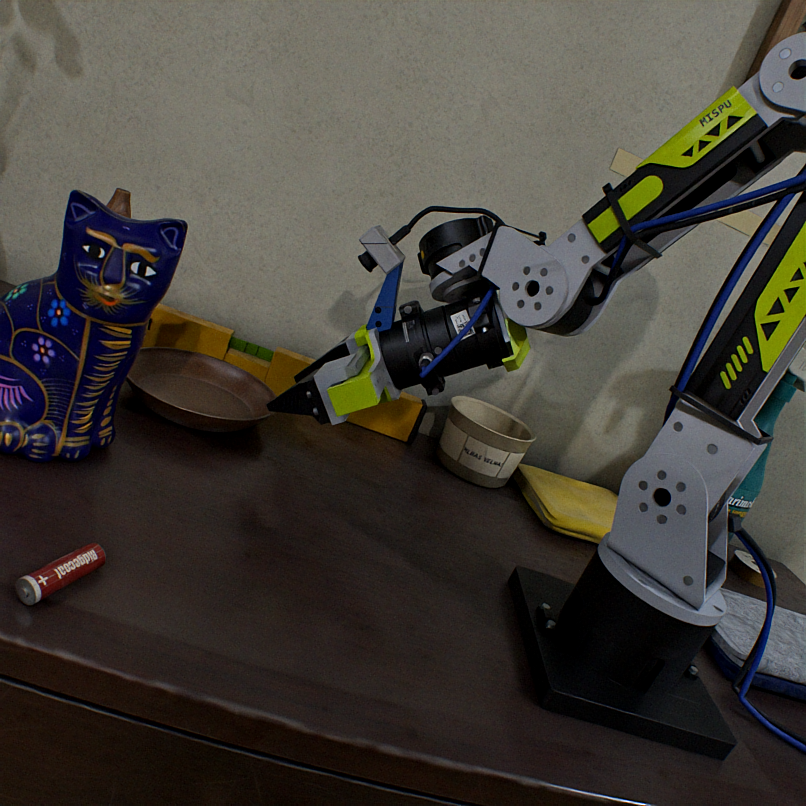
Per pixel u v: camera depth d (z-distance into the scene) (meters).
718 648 0.507
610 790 0.323
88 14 0.586
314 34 0.603
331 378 0.463
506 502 0.651
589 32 0.610
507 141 0.645
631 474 0.398
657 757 0.362
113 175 0.641
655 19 0.607
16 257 0.665
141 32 0.595
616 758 0.348
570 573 0.554
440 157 0.649
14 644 0.268
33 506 0.354
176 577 0.351
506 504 0.646
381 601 0.408
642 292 0.706
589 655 0.401
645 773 0.345
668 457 0.383
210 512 0.425
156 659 0.291
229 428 0.528
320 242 0.675
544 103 0.633
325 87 0.621
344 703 0.313
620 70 0.624
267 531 0.432
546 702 0.366
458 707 0.342
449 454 0.665
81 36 0.593
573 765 0.331
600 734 0.363
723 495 0.404
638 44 0.615
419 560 0.476
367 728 0.303
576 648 0.410
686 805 0.331
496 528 0.582
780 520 0.820
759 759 0.396
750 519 0.817
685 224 0.369
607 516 0.675
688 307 0.713
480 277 0.473
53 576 0.294
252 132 0.633
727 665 0.487
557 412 0.752
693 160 0.370
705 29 0.611
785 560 0.843
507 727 0.341
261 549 0.409
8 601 0.284
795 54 0.332
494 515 0.608
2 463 0.378
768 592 0.439
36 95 0.610
